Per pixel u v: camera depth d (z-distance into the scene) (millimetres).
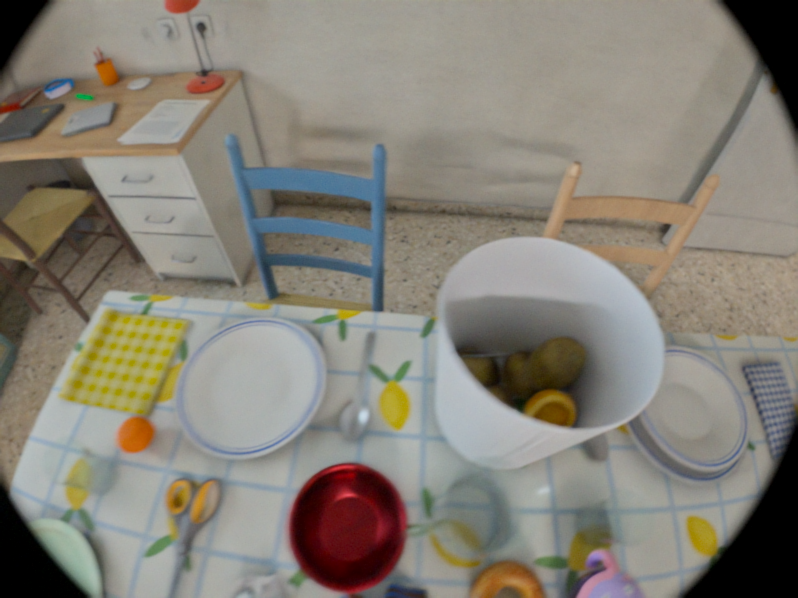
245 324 706
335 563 480
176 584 448
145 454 571
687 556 467
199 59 1399
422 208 2053
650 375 388
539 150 1730
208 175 1369
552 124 1622
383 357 688
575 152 1716
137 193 1330
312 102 1647
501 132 1680
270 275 1081
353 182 836
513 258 517
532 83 1492
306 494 505
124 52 1493
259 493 543
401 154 1817
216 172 1426
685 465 542
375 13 1344
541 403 518
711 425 580
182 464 565
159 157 1198
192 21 1383
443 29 1368
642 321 431
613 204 805
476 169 1845
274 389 641
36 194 1496
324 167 1914
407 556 493
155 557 478
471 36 1378
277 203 2115
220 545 495
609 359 488
